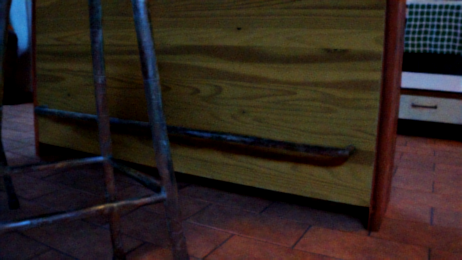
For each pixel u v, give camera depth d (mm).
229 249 898
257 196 1250
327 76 1012
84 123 1431
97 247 870
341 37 983
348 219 1084
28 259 794
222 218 1071
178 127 1159
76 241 890
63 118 1482
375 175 985
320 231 1005
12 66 3043
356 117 992
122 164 661
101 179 1346
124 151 1356
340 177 1029
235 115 1145
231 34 1119
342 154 954
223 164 1184
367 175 997
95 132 1410
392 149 1100
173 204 537
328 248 913
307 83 1038
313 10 1006
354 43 971
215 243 925
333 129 1022
